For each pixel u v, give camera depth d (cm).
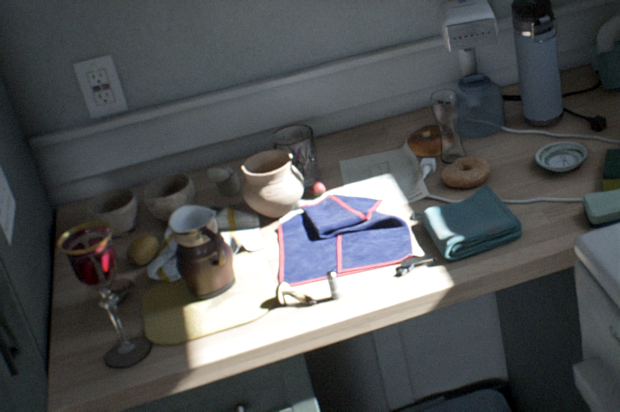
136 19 189.4
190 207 164.2
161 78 195.6
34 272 166.6
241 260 173.1
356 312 157.3
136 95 195.3
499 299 239.7
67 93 190.7
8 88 186.8
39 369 155.0
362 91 209.7
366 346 237.9
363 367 240.1
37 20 183.6
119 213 181.3
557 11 215.6
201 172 203.5
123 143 197.2
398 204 183.5
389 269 166.2
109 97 192.9
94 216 181.1
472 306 243.6
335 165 199.3
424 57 211.2
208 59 197.1
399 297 159.3
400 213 180.9
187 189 185.4
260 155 185.1
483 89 199.5
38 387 156.2
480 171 185.5
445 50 212.2
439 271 164.0
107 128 193.4
